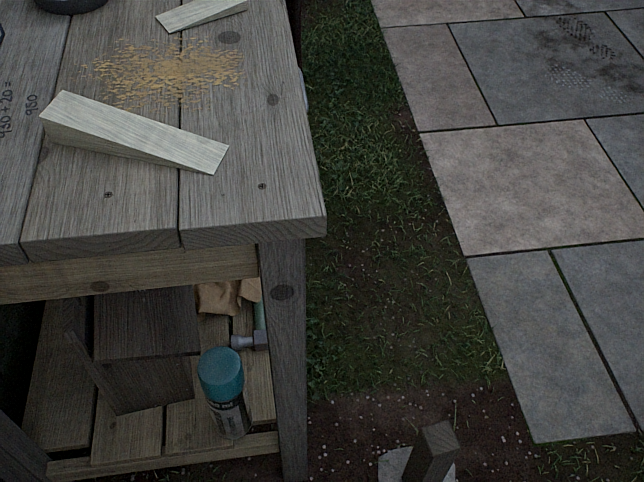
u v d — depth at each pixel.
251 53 0.632
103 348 0.820
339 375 1.242
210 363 0.816
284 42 0.646
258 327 1.057
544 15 2.159
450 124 1.764
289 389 0.785
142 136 0.524
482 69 1.944
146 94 0.585
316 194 0.501
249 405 0.922
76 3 0.661
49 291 0.568
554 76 1.922
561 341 1.298
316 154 1.677
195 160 0.518
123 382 0.895
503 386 1.231
